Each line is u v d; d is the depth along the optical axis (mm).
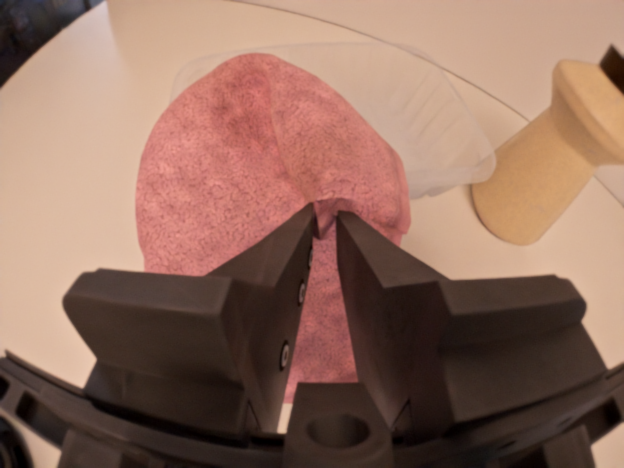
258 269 62
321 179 100
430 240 186
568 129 104
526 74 212
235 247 117
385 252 70
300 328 142
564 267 184
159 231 105
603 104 78
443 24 225
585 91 83
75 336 145
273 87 119
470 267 180
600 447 113
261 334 50
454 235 189
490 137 231
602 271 184
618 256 192
